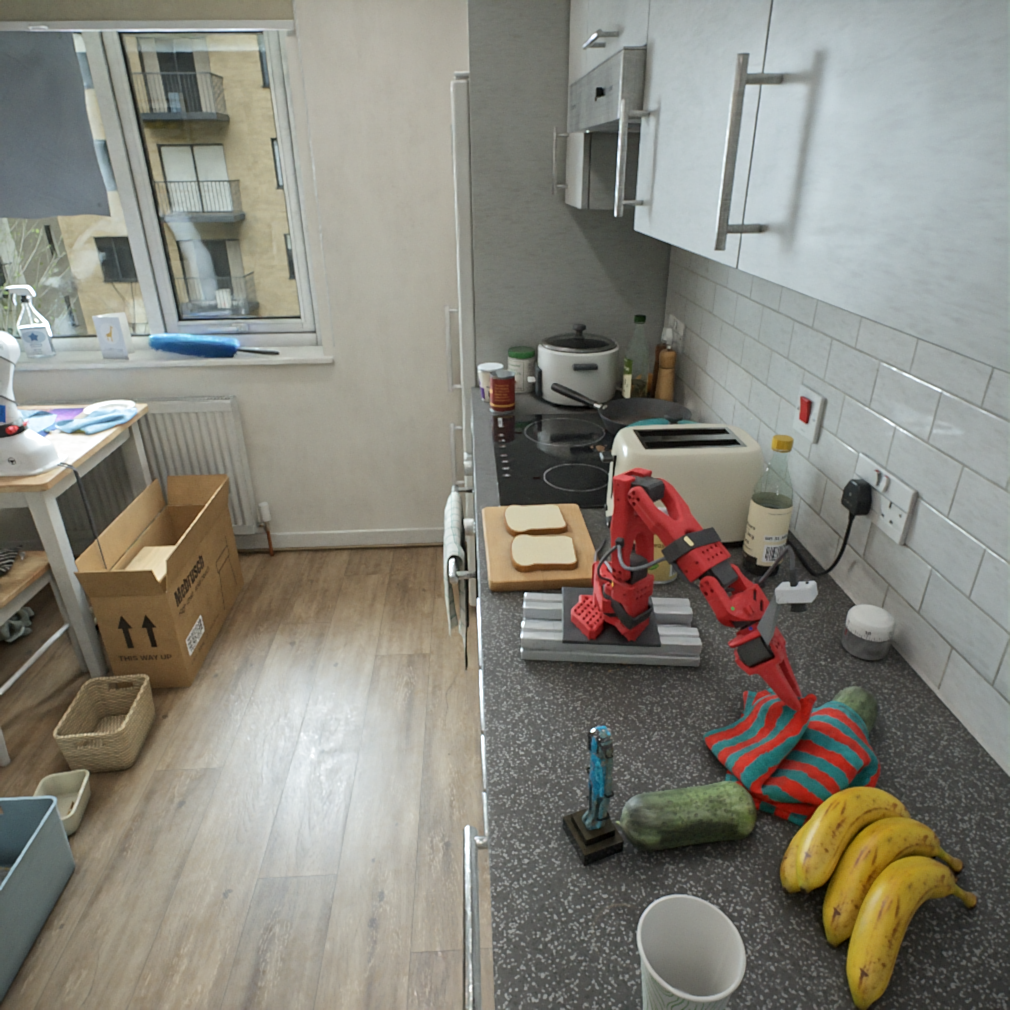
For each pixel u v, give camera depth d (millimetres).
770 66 655
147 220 2692
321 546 3122
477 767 1988
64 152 2575
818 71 568
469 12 1801
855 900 631
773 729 798
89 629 2275
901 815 696
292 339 2900
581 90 1467
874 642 978
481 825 1814
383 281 2654
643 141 1121
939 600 924
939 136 427
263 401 2835
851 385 1121
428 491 3048
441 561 3020
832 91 547
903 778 805
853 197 523
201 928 1576
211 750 2057
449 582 1708
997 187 382
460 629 1880
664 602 1061
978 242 397
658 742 859
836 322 1161
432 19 2299
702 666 987
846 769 755
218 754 2042
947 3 416
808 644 1029
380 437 2928
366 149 2456
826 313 1192
